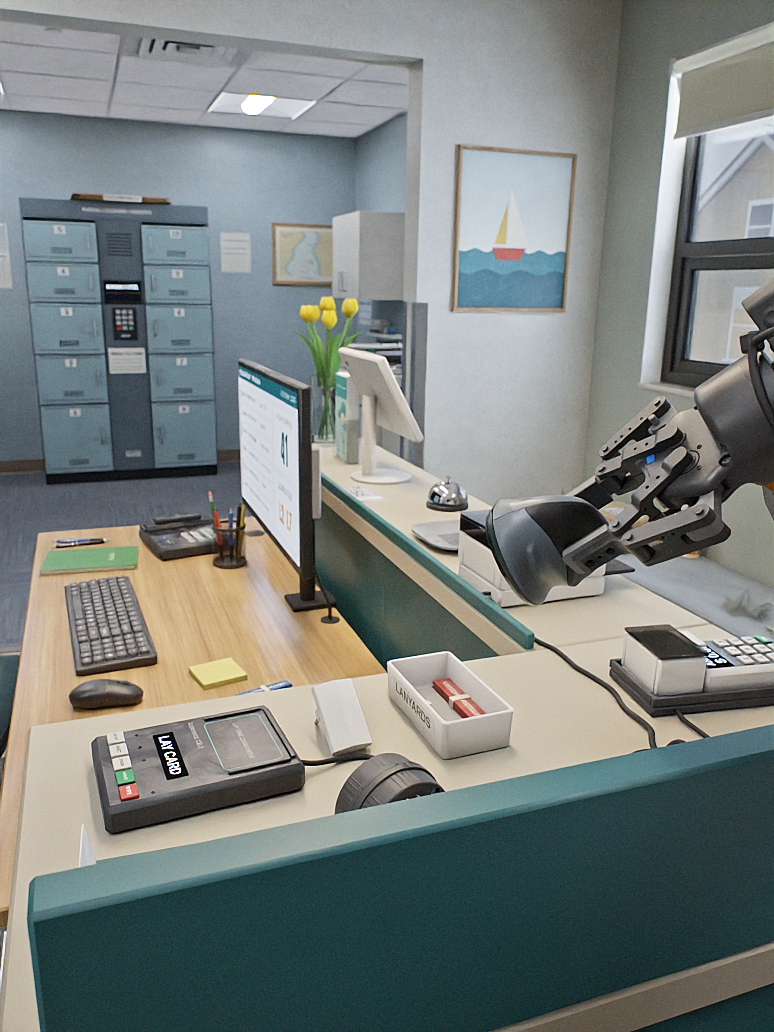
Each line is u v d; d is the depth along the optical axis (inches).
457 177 126.04
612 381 137.95
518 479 143.96
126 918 14.74
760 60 104.87
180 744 28.52
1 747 64.63
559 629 41.36
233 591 69.91
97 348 220.77
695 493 19.61
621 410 136.25
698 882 19.85
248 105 210.96
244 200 242.64
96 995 14.94
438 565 48.10
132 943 14.92
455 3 119.44
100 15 104.82
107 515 198.03
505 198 129.51
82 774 28.45
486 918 17.76
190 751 28.10
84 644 57.28
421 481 72.84
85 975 14.76
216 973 15.72
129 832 25.48
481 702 32.26
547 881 18.10
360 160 246.75
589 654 38.55
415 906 16.99
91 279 214.79
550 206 132.47
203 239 222.96
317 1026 16.92
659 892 19.46
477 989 18.22
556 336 139.22
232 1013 16.09
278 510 59.97
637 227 128.81
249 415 67.70
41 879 15.00
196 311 227.15
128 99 202.37
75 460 226.32
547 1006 19.15
